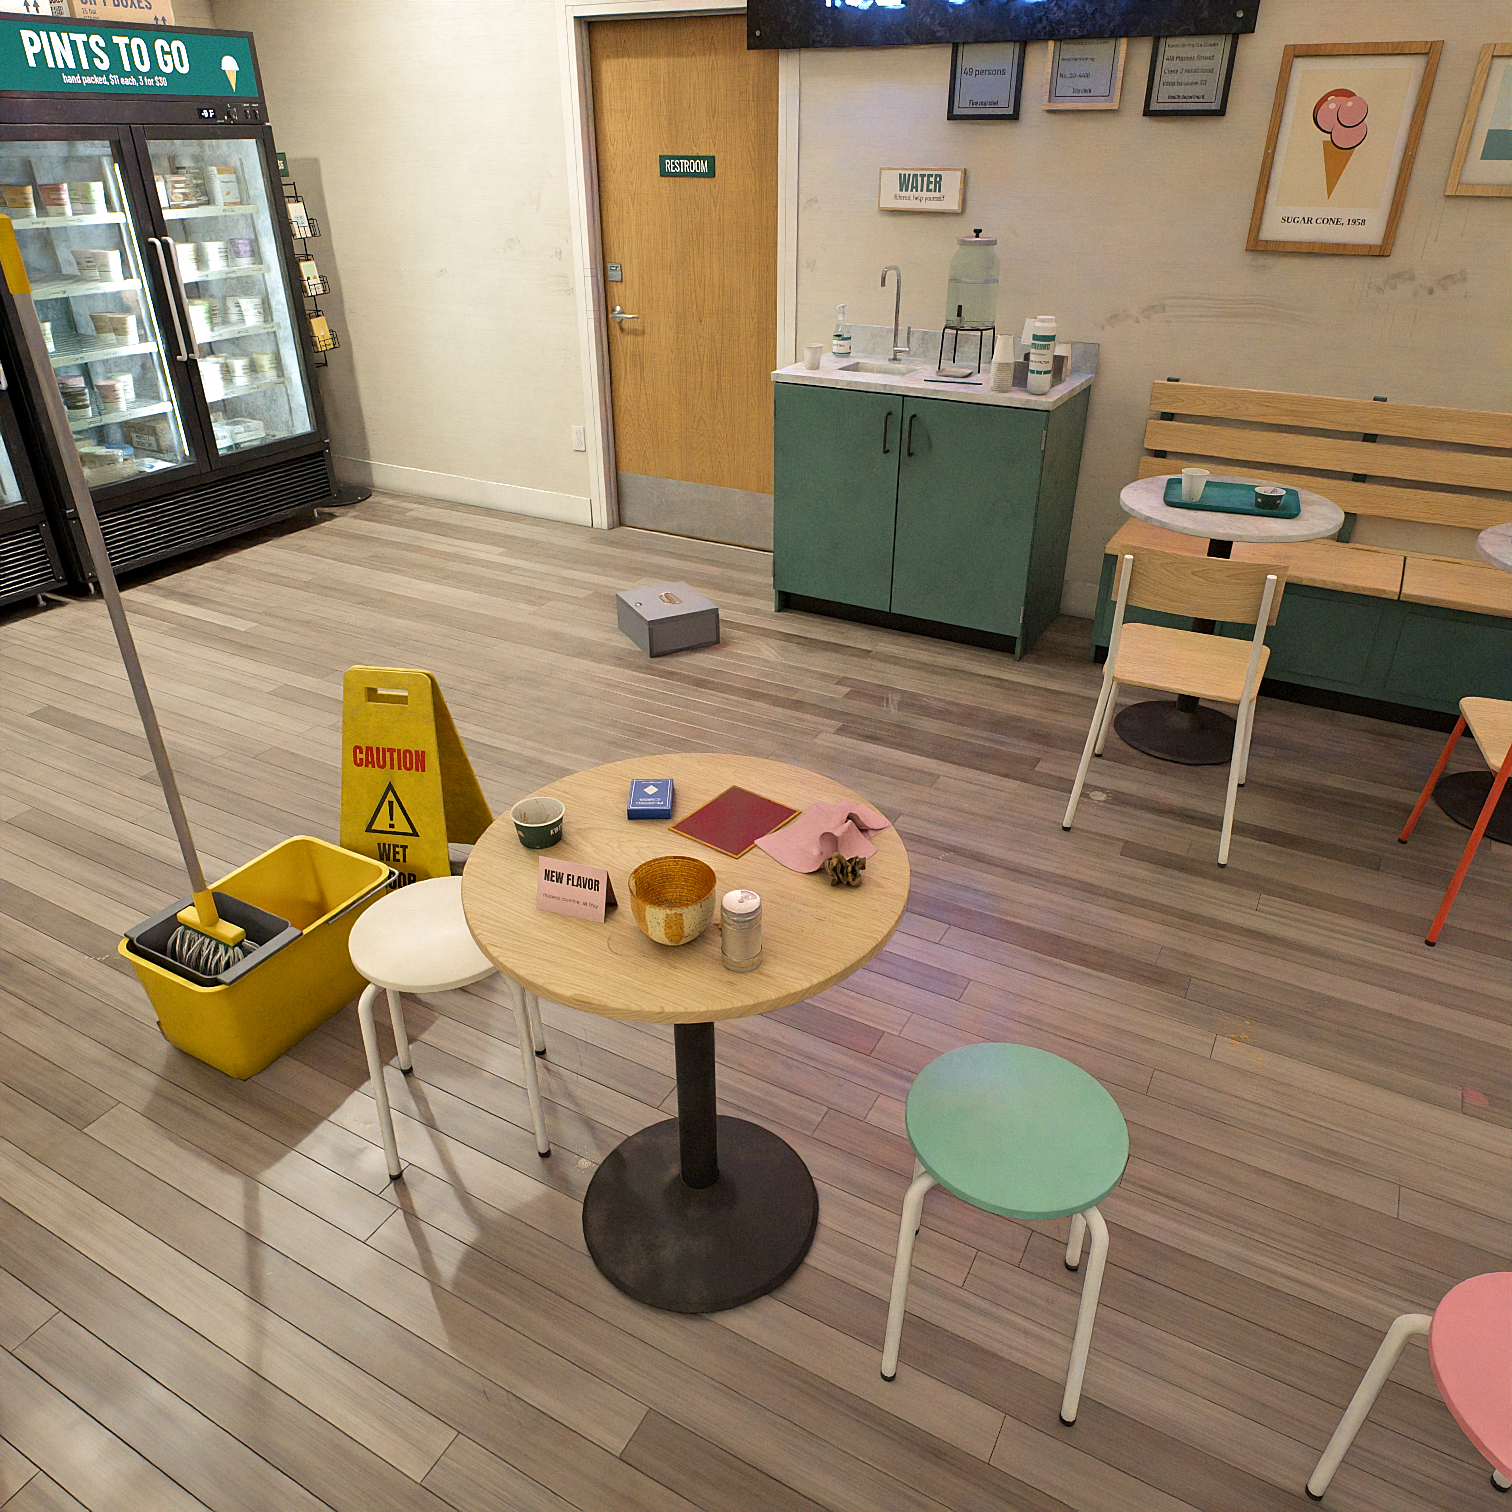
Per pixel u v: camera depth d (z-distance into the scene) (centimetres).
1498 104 314.3
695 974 139.0
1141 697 377.4
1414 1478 158.0
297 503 529.4
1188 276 371.4
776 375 397.6
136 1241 191.9
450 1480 157.8
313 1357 173.7
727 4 404.5
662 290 475.5
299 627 430.4
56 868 289.3
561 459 531.5
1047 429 361.9
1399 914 272.6
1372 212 338.9
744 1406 167.1
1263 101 341.1
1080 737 352.4
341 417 590.2
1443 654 342.4
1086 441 410.5
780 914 149.7
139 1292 183.5
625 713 366.7
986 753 343.3
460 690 381.8
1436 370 349.4
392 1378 170.8
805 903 151.9
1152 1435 163.3
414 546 514.6
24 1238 192.3
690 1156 187.4
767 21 397.2
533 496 548.2
